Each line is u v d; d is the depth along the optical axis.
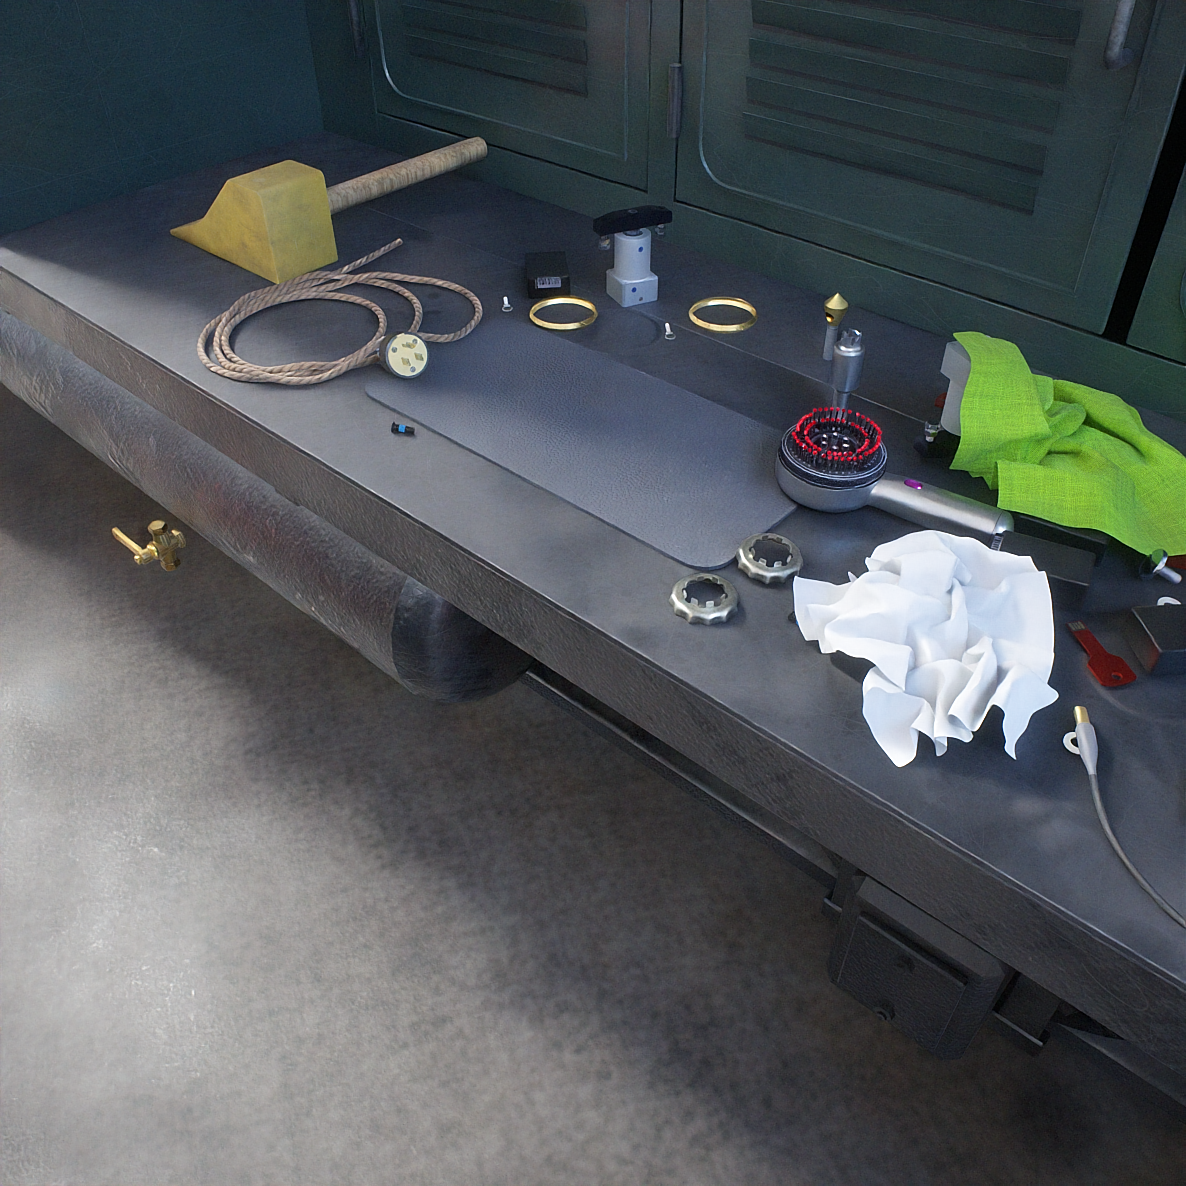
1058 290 0.879
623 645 0.672
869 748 0.604
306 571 1.050
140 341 0.993
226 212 1.077
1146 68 0.749
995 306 0.930
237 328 1.009
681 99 1.041
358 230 1.189
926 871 0.580
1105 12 0.749
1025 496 0.745
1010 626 0.672
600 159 1.155
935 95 0.865
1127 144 0.786
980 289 0.931
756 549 0.743
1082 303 0.874
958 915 0.581
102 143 1.245
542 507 0.783
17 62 1.132
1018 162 0.848
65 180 1.232
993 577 0.684
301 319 1.021
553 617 0.713
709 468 0.813
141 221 1.225
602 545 0.748
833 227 1.001
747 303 1.020
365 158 1.377
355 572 1.001
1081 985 0.540
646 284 1.026
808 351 0.961
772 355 0.956
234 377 0.929
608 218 0.983
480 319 1.005
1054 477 0.735
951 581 0.652
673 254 1.127
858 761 0.596
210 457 1.132
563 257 1.064
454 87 1.251
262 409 0.894
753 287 1.064
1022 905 0.541
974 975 0.971
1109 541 0.723
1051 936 0.537
